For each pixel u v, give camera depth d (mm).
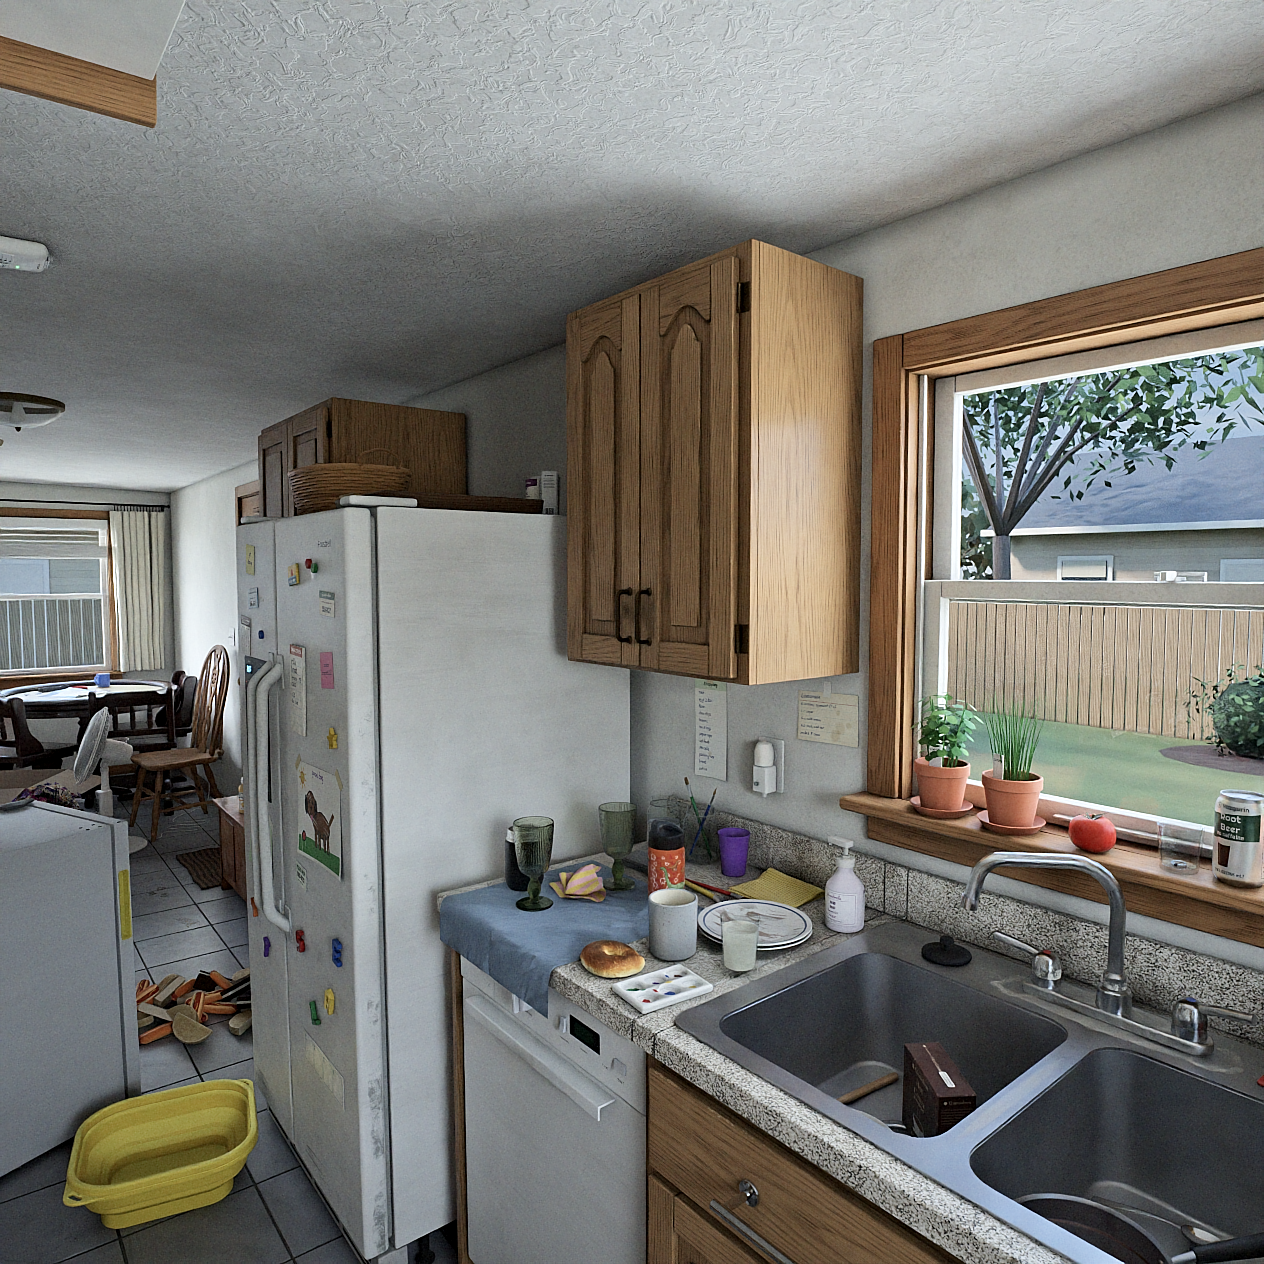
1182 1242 1035
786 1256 961
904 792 1611
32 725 6241
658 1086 1211
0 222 1614
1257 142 1126
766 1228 1053
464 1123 1773
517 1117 1588
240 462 4958
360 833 1727
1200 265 1174
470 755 1878
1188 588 1258
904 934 1520
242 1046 2793
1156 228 1229
